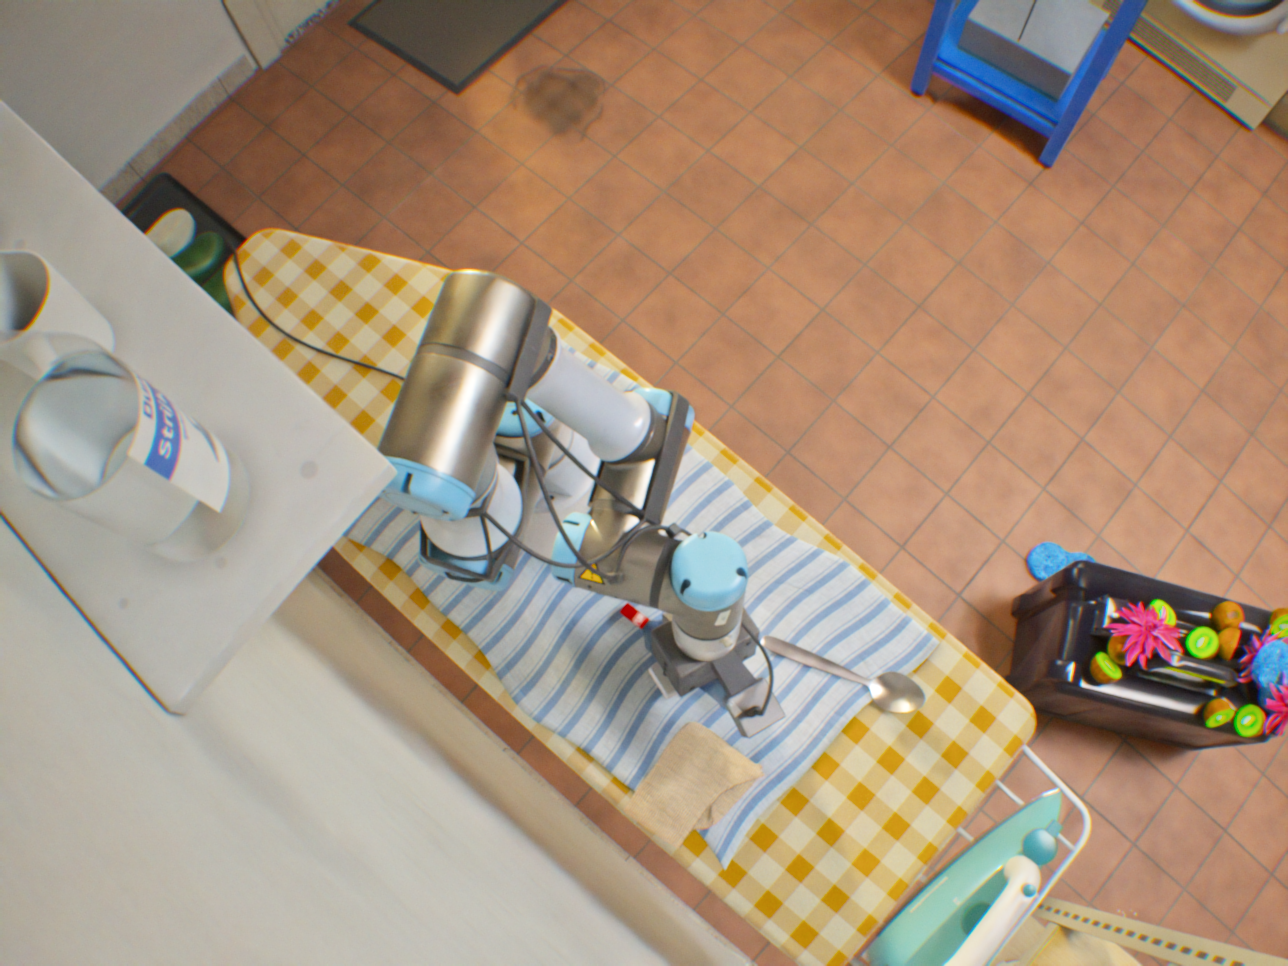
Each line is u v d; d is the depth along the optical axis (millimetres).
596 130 2190
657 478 842
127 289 602
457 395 668
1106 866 1886
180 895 379
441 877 740
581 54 2234
